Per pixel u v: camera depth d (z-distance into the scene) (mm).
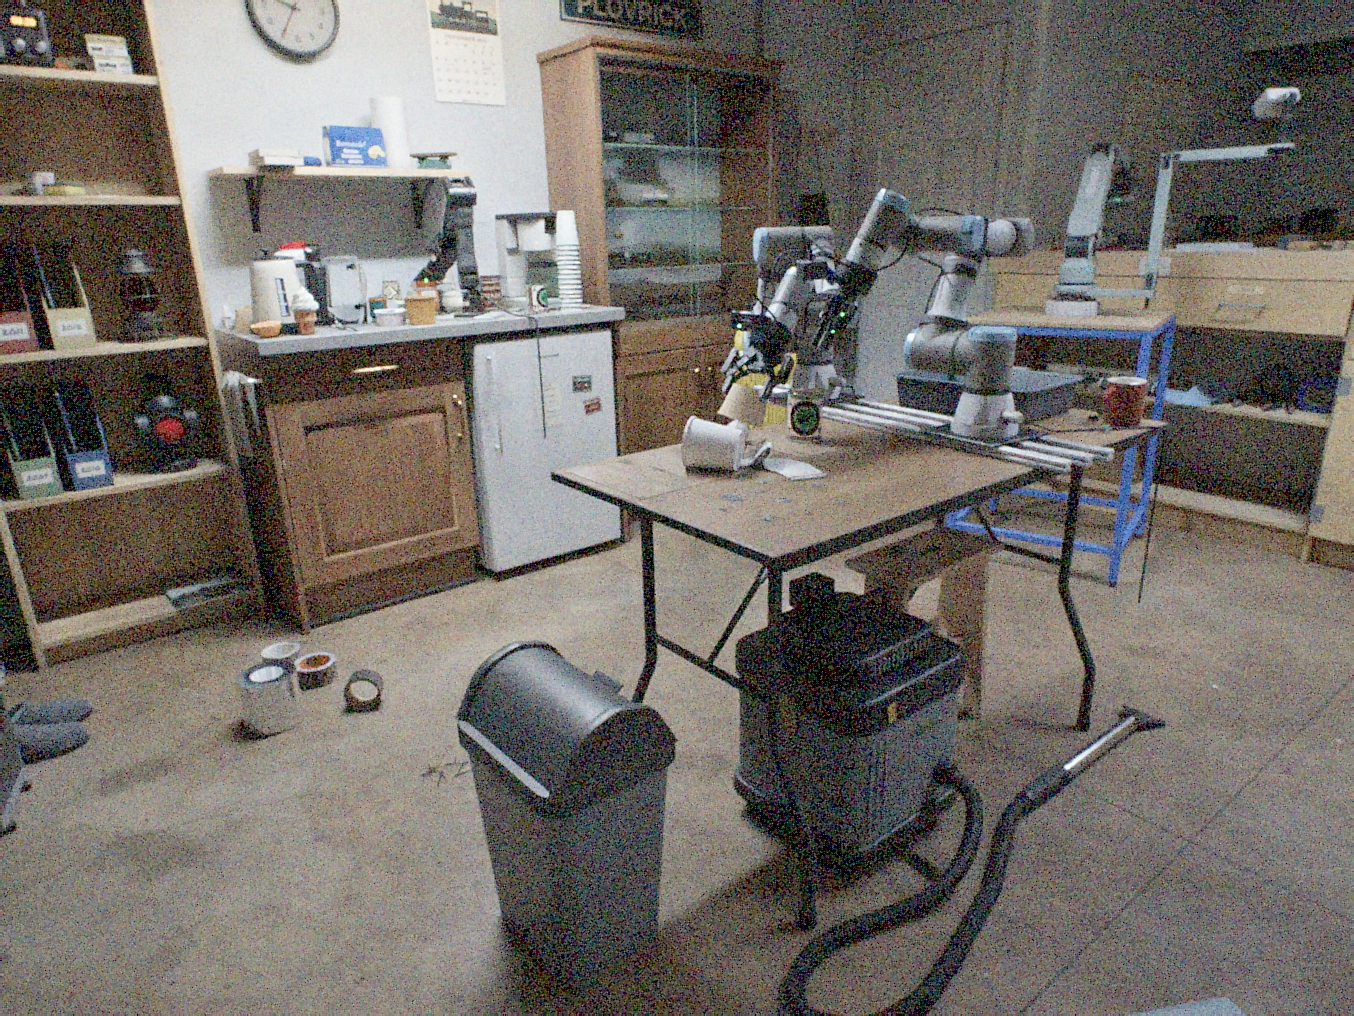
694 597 2869
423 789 1911
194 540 2911
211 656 2551
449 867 1673
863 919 1480
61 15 2395
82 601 2747
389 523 2760
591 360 3057
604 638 2597
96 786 1952
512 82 3255
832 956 1445
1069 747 1999
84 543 2715
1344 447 2843
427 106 3081
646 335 3451
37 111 2409
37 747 2044
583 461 3134
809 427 1784
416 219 3143
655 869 1428
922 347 1763
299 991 1406
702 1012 1348
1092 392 3488
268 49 2738
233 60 2686
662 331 3496
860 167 4437
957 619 2101
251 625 2749
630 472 1611
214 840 1766
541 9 3260
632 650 2518
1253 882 1581
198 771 1998
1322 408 3007
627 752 1298
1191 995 1355
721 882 1615
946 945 1461
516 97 3277
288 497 2550
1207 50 4502
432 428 2777
